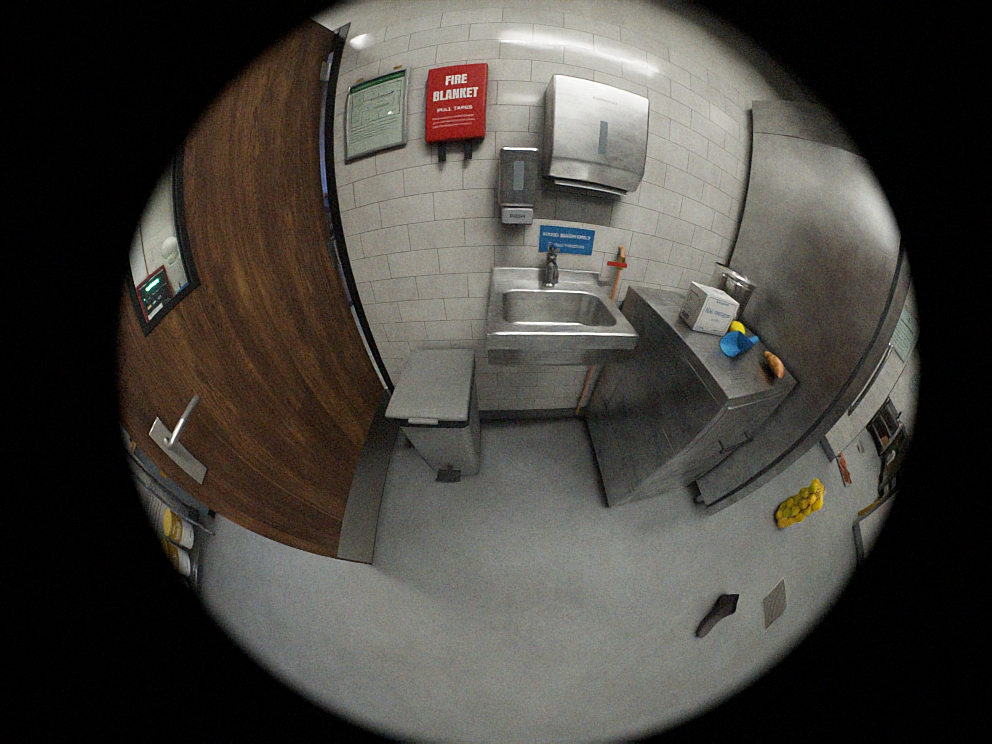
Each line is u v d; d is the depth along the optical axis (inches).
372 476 34.39
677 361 20.96
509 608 22.65
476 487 40.76
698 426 17.17
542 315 31.20
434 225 25.82
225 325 8.76
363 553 23.96
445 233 26.72
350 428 30.37
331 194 19.66
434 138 17.12
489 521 35.53
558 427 52.66
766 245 18.32
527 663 13.56
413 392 29.65
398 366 41.31
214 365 7.56
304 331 20.89
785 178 9.37
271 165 8.18
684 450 19.19
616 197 24.04
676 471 24.42
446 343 38.54
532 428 52.34
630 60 8.89
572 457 46.53
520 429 52.04
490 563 29.24
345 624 12.95
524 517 36.42
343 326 29.80
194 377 5.14
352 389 32.18
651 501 37.16
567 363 23.96
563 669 12.01
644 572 25.72
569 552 30.88
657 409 24.35
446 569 27.50
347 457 28.13
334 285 26.49
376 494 34.23
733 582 16.86
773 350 20.24
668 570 24.80
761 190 15.06
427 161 19.98
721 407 14.52
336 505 22.29
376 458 37.19
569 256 29.85
